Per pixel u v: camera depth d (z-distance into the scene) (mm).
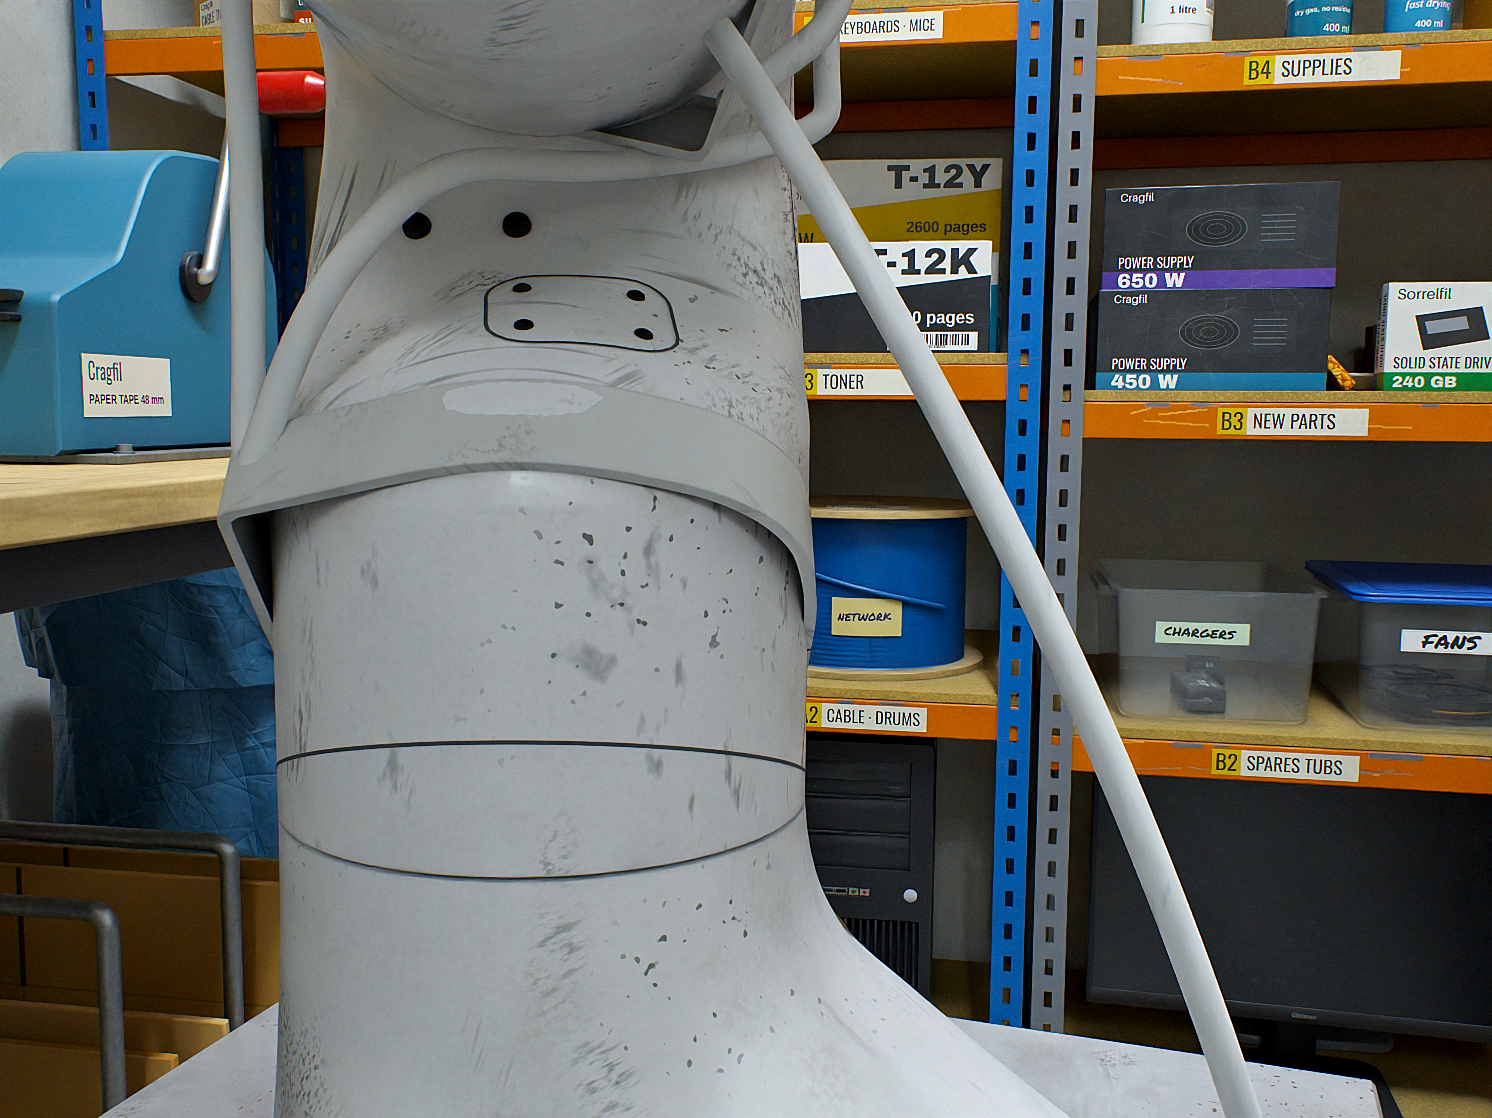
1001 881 1583
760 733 266
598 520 241
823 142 2019
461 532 239
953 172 1748
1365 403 1464
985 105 1944
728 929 260
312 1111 259
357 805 252
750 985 261
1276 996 1672
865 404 2047
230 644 1273
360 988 255
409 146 295
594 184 296
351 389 255
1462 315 1478
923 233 1760
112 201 948
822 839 1654
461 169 246
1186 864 1679
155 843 1025
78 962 1097
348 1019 257
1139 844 225
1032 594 224
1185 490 1977
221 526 250
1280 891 1658
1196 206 1514
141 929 1083
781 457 265
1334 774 1507
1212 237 1513
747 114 302
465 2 203
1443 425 1451
